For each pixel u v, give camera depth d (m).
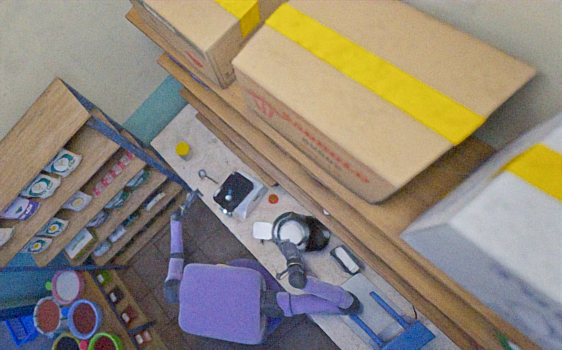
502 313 0.566
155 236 3.121
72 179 1.725
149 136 2.325
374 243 0.912
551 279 0.392
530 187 0.417
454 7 0.512
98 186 2.047
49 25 1.304
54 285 2.670
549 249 0.398
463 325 0.804
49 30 1.319
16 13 1.197
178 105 2.268
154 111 2.148
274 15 0.637
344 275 1.721
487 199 0.431
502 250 0.415
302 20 0.612
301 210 1.869
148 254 3.113
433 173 0.667
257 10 0.716
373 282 1.664
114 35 1.528
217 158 2.140
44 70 1.436
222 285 1.689
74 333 2.481
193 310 1.701
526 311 0.489
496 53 0.483
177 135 2.296
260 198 1.931
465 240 0.448
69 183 1.728
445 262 0.578
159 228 2.972
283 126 0.730
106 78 1.689
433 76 0.509
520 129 0.592
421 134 0.500
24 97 1.472
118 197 2.238
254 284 1.640
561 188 0.403
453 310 0.817
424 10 0.557
